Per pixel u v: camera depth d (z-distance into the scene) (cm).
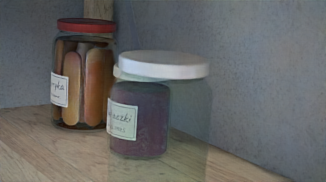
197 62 52.7
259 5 74.9
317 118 68.4
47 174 65.5
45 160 70.0
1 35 96.4
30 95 102.0
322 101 67.6
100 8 99.8
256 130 77.0
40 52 101.3
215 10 82.1
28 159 69.9
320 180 68.7
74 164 69.3
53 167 67.8
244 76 78.2
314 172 69.3
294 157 71.8
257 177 69.1
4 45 97.1
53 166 68.1
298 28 69.8
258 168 72.4
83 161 70.5
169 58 53.5
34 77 101.7
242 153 79.7
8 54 97.9
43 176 64.8
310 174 69.9
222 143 83.0
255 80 76.5
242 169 71.6
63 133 81.4
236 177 68.6
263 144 76.1
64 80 80.4
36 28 99.9
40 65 101.9
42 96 103.4
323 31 66.7
